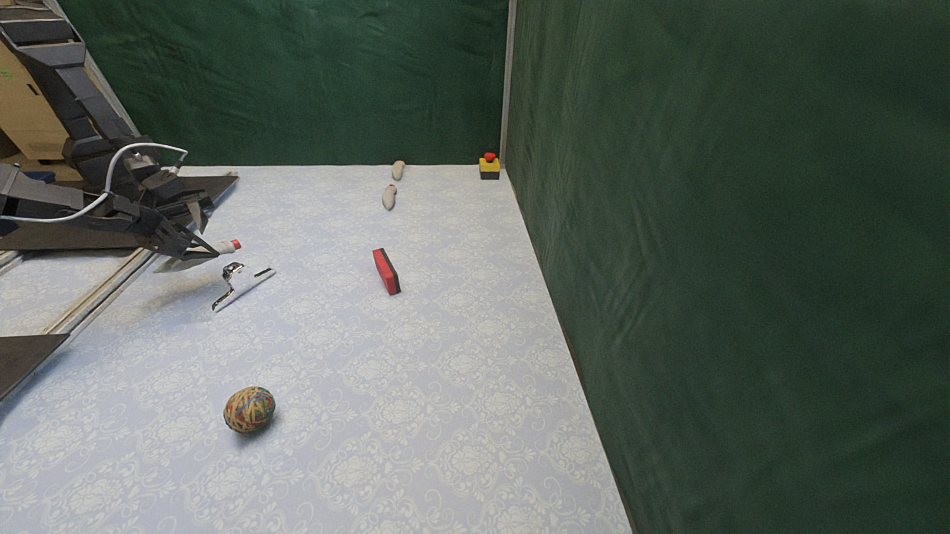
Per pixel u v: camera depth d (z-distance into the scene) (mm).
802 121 206
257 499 440
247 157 1191
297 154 1205
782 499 228
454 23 1003
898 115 163
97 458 469
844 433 191
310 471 467
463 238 914
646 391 388
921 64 155
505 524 429
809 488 210
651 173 370
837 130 189
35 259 784
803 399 215
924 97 155
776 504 232
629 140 413
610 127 455
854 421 186
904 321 165
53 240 783
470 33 1024
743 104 247
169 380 563
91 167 807
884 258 172
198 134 1131
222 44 982
